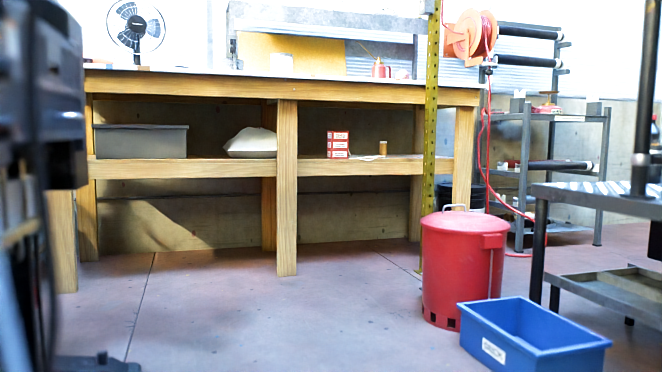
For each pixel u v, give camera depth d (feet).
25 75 1.651
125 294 6.086
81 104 3.437
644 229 10.893
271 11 7.475
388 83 6.970
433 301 5.224
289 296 6.126
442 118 9.679
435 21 6.946
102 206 7.878
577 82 10.759
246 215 8.654
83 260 7.504
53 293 1.724
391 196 9.525
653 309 4.148
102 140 6.349
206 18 8.126
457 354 4.568
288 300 5.980
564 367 3.780
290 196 6.839
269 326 5.168
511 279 6.977
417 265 7.662
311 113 8.811
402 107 9.058
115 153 6.419
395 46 9.018
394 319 5.417
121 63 6.428
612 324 5.329
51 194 5.872
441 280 5.105
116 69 5.761
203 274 7.002
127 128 6.429
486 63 8.357
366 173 7.305
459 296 5.018
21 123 2.216
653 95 3.715
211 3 8.253
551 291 4.929
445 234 5.010
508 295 6.276
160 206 8.168
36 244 3.343
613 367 4.327
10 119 1.886
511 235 10.056
